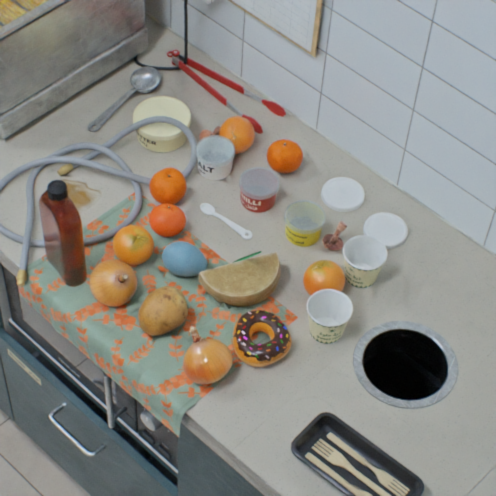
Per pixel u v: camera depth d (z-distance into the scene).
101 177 2.189
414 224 2.156
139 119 2.219
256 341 1.979
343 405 1.911
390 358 2.334
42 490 2.773
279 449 1.855
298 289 2.051
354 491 1.810
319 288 1.998
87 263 2.063
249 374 1.939
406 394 2.359
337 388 1.931
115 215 2.133
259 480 1.830
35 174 2.172
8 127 2.200
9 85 2.132
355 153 2.243
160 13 2.443
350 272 2.029
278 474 1.828
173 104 2.247
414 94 2.029
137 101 2.317
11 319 2.466
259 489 1.851
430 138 2.065
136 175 2.162
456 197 2.106
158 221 2.065
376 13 1.981
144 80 2.348
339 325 1.925
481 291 2.068
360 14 2.011
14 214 2.124
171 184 2.112
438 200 2.147
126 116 2.290
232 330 1.990
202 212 2.149
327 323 2.004
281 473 1.830
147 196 2.166
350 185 2.199
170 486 2.271
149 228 2.118
